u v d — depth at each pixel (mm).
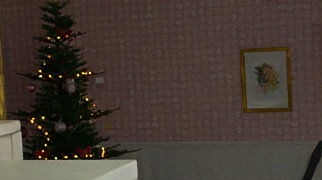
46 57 5376
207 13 5905
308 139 5759
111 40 6148
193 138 6015
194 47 5956
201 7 5915
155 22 6031
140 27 6069
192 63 5970
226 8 5860
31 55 6360
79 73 5399
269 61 5783
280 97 5781
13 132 2037
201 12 5918
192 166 6032
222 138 5948
